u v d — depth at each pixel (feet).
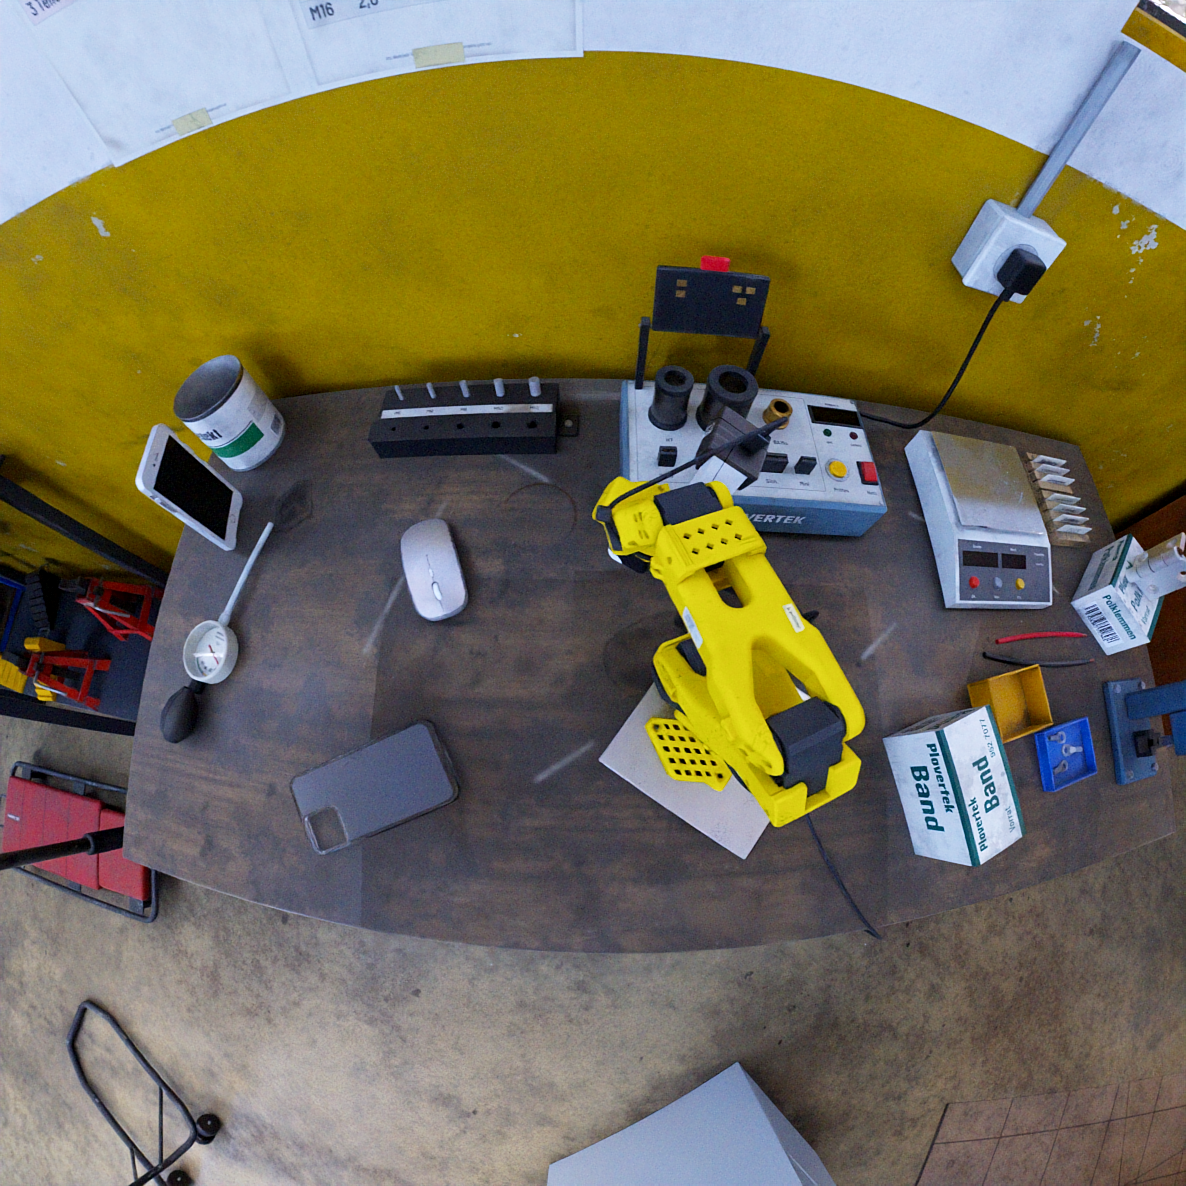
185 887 3.454
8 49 0.393
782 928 1.175
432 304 1.543
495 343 1.743
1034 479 1.666
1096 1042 2.618
